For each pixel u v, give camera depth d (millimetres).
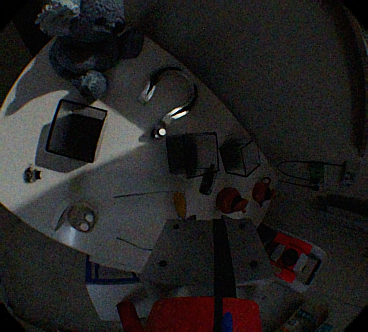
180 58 446
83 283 871
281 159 731
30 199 159
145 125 271
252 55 298
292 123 446
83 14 58
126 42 176
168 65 263
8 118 108
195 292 61
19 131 133
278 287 811
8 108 103
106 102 225
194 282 71
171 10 239
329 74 176
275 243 378
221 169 390
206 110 341
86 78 149
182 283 71
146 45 237
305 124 400
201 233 124
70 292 768
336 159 396
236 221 137
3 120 100
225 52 337
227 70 407
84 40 104
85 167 222
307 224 959
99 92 185
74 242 214
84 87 155
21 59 225
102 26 91
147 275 77
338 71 144
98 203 241
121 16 94
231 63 369
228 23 230
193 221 146
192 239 116
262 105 471
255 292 64
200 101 329
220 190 399
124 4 221
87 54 139
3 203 112
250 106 517
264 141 684
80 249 221
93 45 139
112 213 257
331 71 164
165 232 128
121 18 96
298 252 275
